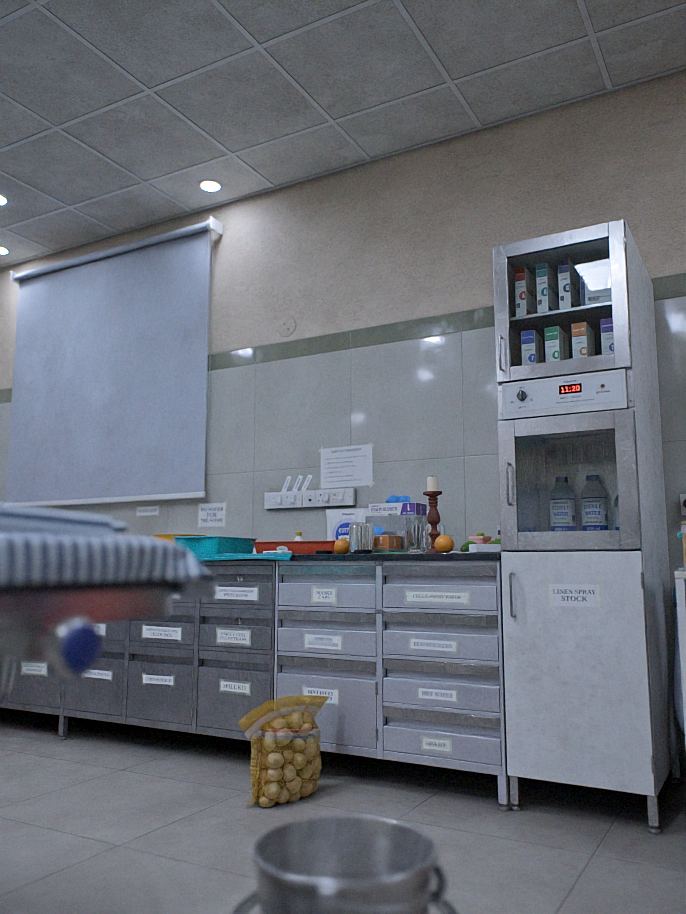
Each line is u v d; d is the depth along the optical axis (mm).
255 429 4134
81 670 907
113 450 4558
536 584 2534
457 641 2644
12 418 5052
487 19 2965
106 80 3339
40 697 3610
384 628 2807
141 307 4592
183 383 4351
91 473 4625
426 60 3201
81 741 3489
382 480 3716
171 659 3291
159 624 3310
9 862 2070
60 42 3102
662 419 3122
